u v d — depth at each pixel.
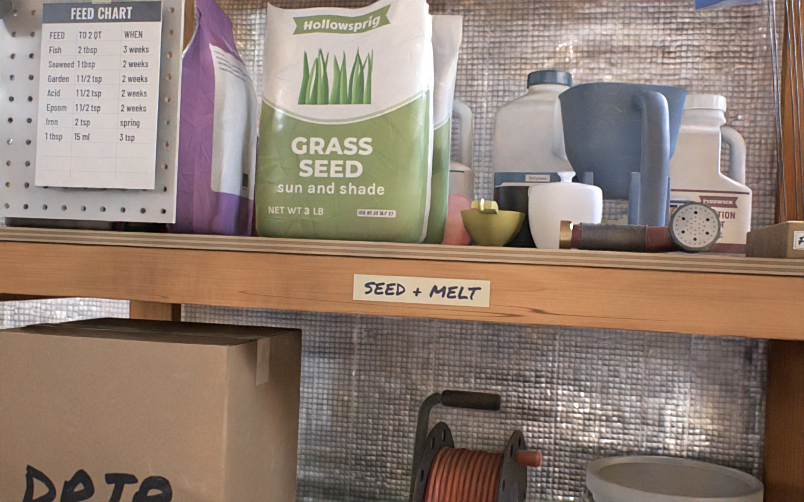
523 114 1.382
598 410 1.571
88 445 1.072
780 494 1.400
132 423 1.063
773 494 1.402
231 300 0.995
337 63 1.055
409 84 1.028
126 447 1.064
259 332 1.239
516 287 0.925
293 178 1.057
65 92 1.006
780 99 1.430
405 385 1.650
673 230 0.891
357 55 1.047
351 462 1.669
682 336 1.538
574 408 1.581
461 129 1.445
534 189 1.071
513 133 1.388
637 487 1.265
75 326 1.199
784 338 0.869
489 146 1.617
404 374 1.651
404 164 1.026
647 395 1.551
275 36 1.081
